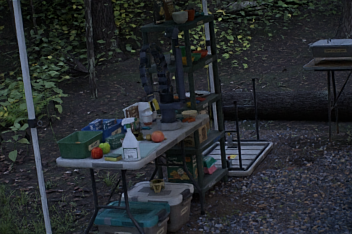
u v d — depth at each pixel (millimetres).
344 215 5789
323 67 7448
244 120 8840
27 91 5086
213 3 14377
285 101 8595
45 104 9729
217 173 6680
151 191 5938
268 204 6173
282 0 14329
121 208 5274
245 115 8850
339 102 8336
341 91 7669
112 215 5513
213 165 6784
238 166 7163
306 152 7434
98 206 5346
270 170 7021
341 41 7607
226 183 6807
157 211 5506
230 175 6949
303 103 8507
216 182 6573
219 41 11893
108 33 11978
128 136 5001
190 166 6406
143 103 6209
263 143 7731
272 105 8652
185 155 6399
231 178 6917
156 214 5428
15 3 4965
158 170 6460
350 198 6148
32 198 6884
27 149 8359
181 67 5651
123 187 5227
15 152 7962
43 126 9487
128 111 5622
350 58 7729
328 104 7620
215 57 6552
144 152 5171
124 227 5408
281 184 6614
